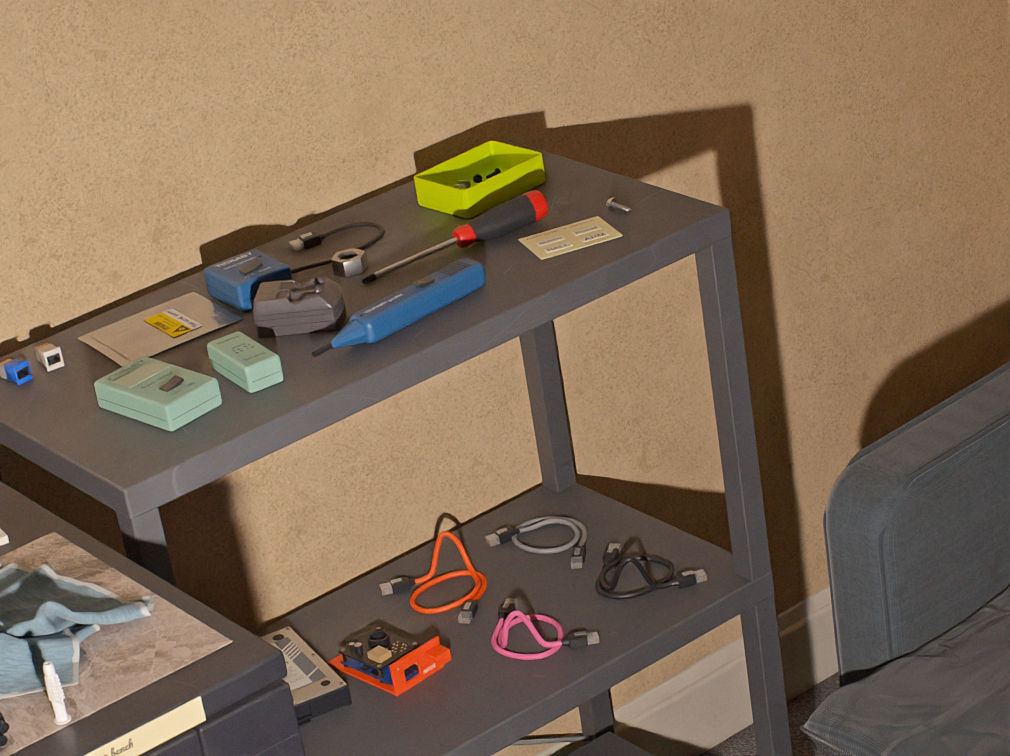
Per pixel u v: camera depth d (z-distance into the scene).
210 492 2.794
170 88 2.634
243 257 2.615
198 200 2.689
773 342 3.255
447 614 2.820
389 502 2.947
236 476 2.809
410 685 2.700
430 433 2.958
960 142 3.372
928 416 2.829
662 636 2.726
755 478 2.751
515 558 2.905
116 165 2.619
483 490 3.028
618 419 3.128
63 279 2.616
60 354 2.517
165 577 2.324
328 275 2.622
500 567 2.892
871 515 2.715
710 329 2.679
